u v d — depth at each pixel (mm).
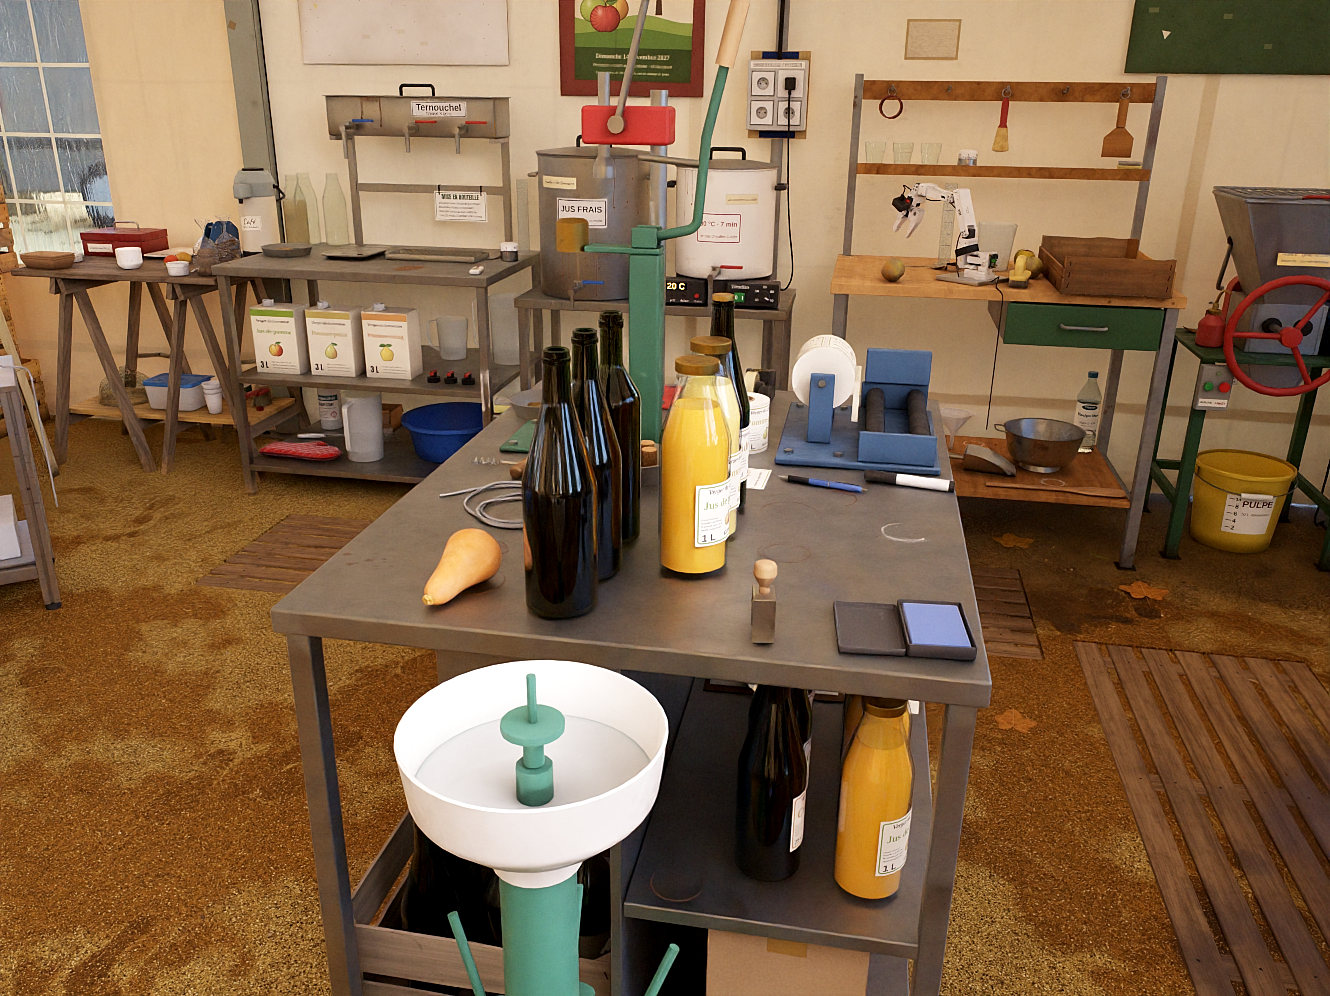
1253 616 3047
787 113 3613
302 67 4022
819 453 1735
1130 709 2590
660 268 1675
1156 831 2150
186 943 1840
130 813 2167
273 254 3744
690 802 1476
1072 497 3306
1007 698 2618
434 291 4237
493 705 982
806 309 3984
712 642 1160
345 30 3924
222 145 4186
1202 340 3339
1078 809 2213
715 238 3442
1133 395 3873
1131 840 2123
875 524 1483
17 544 2959
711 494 1272
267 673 2691
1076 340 3118
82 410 4099
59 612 2989
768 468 1700
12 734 2426
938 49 3594
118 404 3992
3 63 4232
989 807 2216
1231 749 2424
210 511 3712
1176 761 2378
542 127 3933
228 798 2216
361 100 3708
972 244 3230
